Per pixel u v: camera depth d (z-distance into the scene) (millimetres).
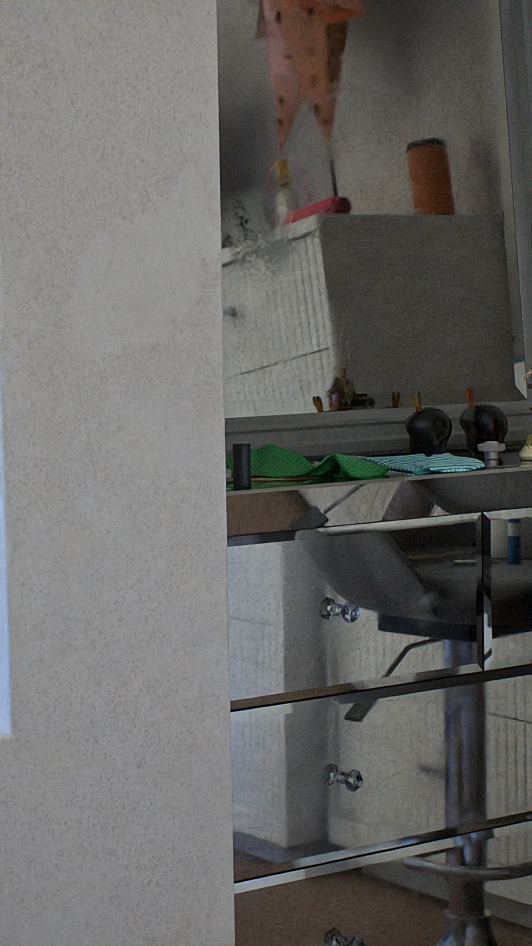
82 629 2101
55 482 2074
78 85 2064
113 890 2139
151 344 2129
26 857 2079
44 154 2047
